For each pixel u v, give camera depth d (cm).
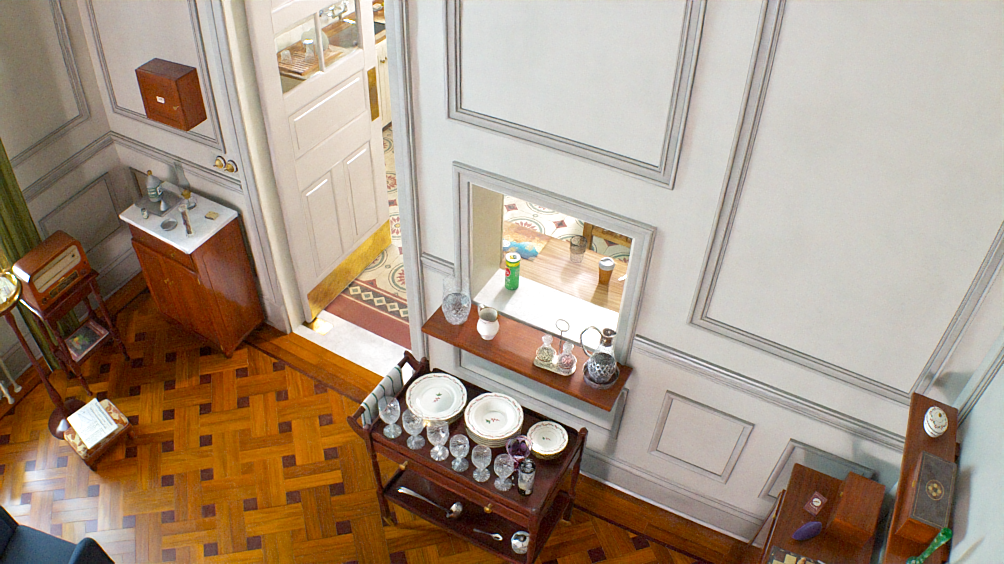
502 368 343.8
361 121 411.1
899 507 180.6
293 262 402.9
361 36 381.8
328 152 393.6
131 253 458.3
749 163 215.6
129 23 333.9
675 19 199.8
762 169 214.4
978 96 162.7
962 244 189.8
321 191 400.9
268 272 399.4
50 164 373.9
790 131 201.8
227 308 393.1
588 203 258.4
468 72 249.9
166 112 337.2
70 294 347.5
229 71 312.5
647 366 293.0
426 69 258.4
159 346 417.8
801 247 223.0
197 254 357.2
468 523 307.9
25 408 373.5
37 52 337.0
